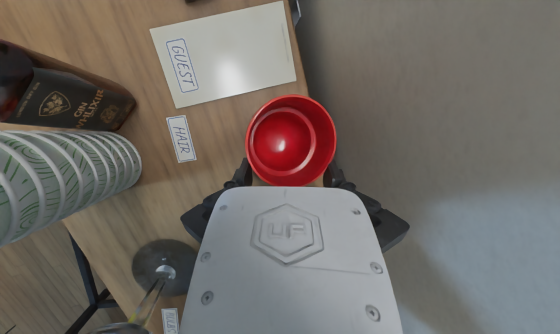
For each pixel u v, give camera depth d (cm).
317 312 7.3
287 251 9.5
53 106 14.6
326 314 7.2
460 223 13.8
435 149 13.8
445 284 17.0
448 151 13.0
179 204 27.6
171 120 24.7
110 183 20.3
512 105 9.3
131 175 23.8
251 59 23.8
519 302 11.8
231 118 25.5
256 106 25.4
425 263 18.6
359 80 19.3
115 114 21.1
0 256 105.3
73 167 15.6
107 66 22.5
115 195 26.3
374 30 15.6
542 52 7.9
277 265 8.8
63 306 117.0
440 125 12.9
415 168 16.1
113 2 21.1
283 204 12.1
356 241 9.7
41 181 12.8
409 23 12.8
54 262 109.5
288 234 10.3
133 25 21.8
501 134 10.0
